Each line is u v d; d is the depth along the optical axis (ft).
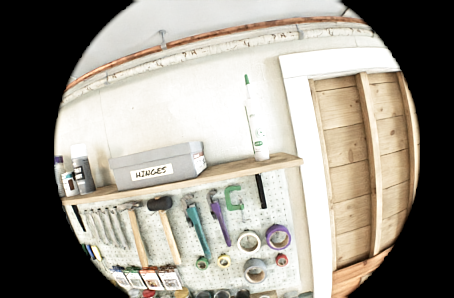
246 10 1.596
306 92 2.075
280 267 2.273
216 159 2.230
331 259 2.266
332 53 2.020
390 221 2.485
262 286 2.307
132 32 1.511
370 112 2.207
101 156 2.253
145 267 2.280
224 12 1.572
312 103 2.087
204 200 2.202
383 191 2.440
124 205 2.114
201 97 2.165
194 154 1.628
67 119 2.214
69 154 2.261
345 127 2.367
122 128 2.214
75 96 1.925
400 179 2.420
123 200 2.224
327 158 2.410
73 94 1.900
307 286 2.383
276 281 2.296
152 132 2.212
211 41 2.031
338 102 2.338
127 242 2.292
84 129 2.223
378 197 2.310
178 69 2.137
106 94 2.176
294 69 2.050
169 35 1.751
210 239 2.249
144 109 2.188
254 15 1.699
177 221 2.234
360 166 2.412
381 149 2.384
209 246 2.258
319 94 2.334
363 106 2.274
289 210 2.197
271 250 2.250
